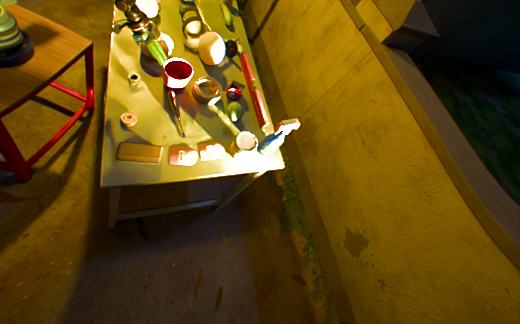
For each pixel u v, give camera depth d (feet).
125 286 3.915
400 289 3.933
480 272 3.185
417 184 3.825
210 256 4.619
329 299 5.039
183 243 4.556
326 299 5.033
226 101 3.651
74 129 4.841
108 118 2.815
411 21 4.278
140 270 4.077
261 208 5.557
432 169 3.657
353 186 4.834
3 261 3.715
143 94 3.164
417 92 4.046
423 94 4.099
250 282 4.645
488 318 3.202
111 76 3.116
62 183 4.287
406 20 4.205
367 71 4.723
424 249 3.664
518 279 2.987
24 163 3.762
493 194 3.320
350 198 4.875
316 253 5.499
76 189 4.321
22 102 3.037
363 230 4.575
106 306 3.763
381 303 4.188
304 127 6.151
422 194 3.749
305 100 6.165
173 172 2.788
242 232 5.106
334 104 5.365
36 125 4.611
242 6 9.725
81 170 4.510
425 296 3.655
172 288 4.120
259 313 4.431
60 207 4.109
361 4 4.929
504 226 3.017
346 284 4.795
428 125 3.700
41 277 3.716
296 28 6.694
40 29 3.562
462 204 3.305
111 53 3.298
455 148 3.579
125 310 3.805
